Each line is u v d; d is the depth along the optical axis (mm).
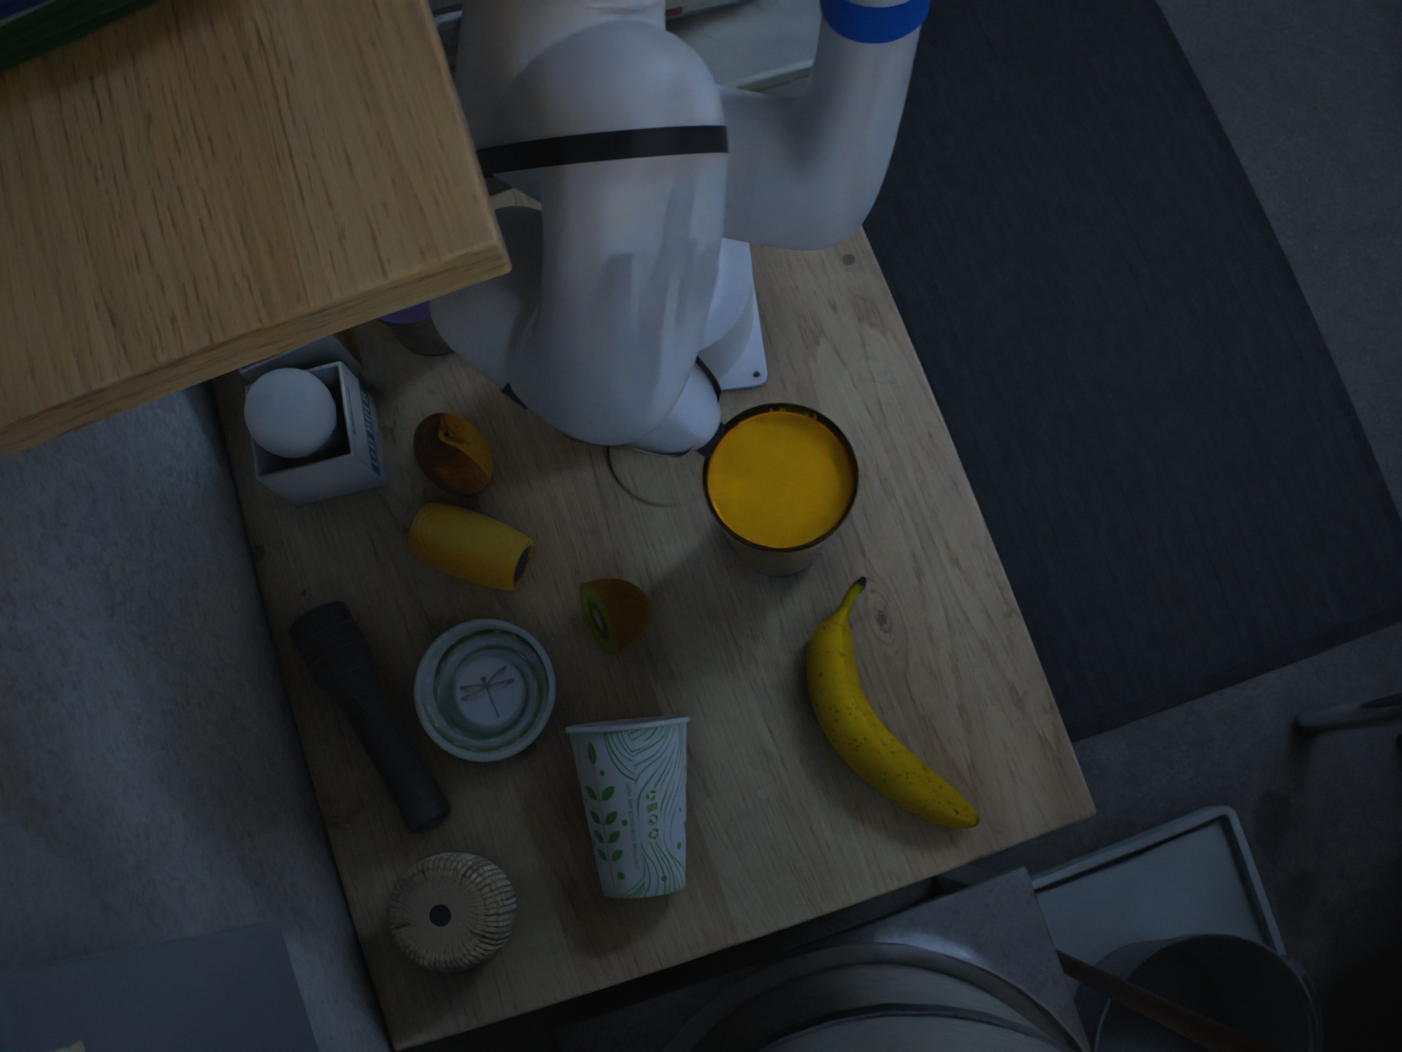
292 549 854
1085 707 1667
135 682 610
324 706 829
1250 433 1744
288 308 352
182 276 356
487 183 964
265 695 795
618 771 744
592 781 753
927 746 812
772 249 892
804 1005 1028
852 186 591
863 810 804
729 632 832
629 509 853
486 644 825
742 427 710
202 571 756
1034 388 1768
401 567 849
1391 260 1804
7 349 353
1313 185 1835
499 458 863
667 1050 1197
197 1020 409
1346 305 1789
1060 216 1826
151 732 609
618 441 507
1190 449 1740
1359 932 1588
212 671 719
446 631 814
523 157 441
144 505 696
